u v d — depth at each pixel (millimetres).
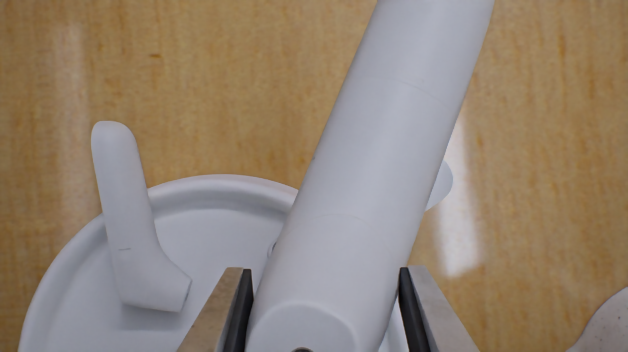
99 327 402
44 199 422
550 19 397
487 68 400
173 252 399
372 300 118
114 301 402
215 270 396
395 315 367
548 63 397
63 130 422
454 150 401
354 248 125
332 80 407
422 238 402
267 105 411
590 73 395
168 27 417
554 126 396
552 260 395
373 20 158
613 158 393
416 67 143
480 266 399
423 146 141
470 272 399
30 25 424
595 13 395
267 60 411
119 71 419
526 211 397
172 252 399
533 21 398
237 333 113
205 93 414
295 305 110
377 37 152
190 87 415
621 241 392
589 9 395
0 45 426
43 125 423
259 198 377
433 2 148
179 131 415
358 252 125
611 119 393
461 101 154
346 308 111
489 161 399
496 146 399
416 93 142
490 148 399
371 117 141
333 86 407
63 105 422
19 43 425
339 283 116
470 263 399
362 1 406
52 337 402
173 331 398
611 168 393
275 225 394
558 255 395
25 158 424
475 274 399
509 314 397
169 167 416
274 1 411
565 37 396
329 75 408
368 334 112
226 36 413
